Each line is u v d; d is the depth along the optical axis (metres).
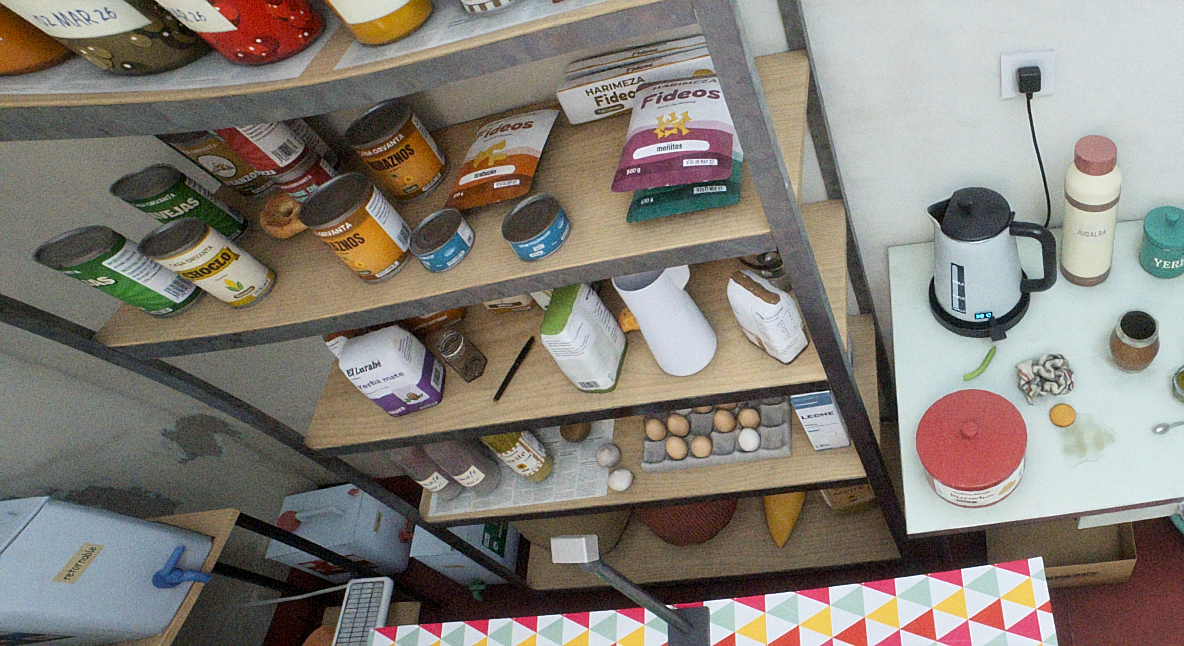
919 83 1.166
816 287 0.966
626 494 1.420
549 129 0.957
